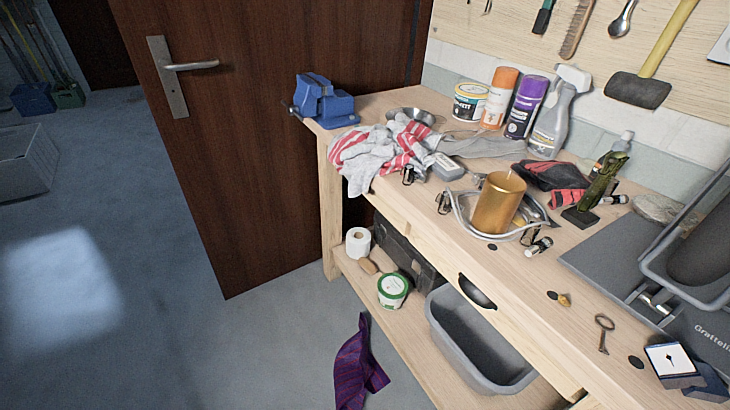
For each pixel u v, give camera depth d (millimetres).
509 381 984
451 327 1123
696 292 486
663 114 685
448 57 1142
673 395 382
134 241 1731
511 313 506
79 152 2449
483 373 1001
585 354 419
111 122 2882
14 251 1645
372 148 780
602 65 737
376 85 1256
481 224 588
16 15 2881
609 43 713
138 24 763
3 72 3038
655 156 718
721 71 582
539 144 826
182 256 1659
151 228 1815
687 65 618
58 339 1288
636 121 729
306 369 1230
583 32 750
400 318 1148
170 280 1537
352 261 1354
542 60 849
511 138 906
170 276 1555
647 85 633
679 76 632
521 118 864
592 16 725
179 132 947
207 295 1477
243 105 1009
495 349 1064
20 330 1311
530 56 873
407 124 845
